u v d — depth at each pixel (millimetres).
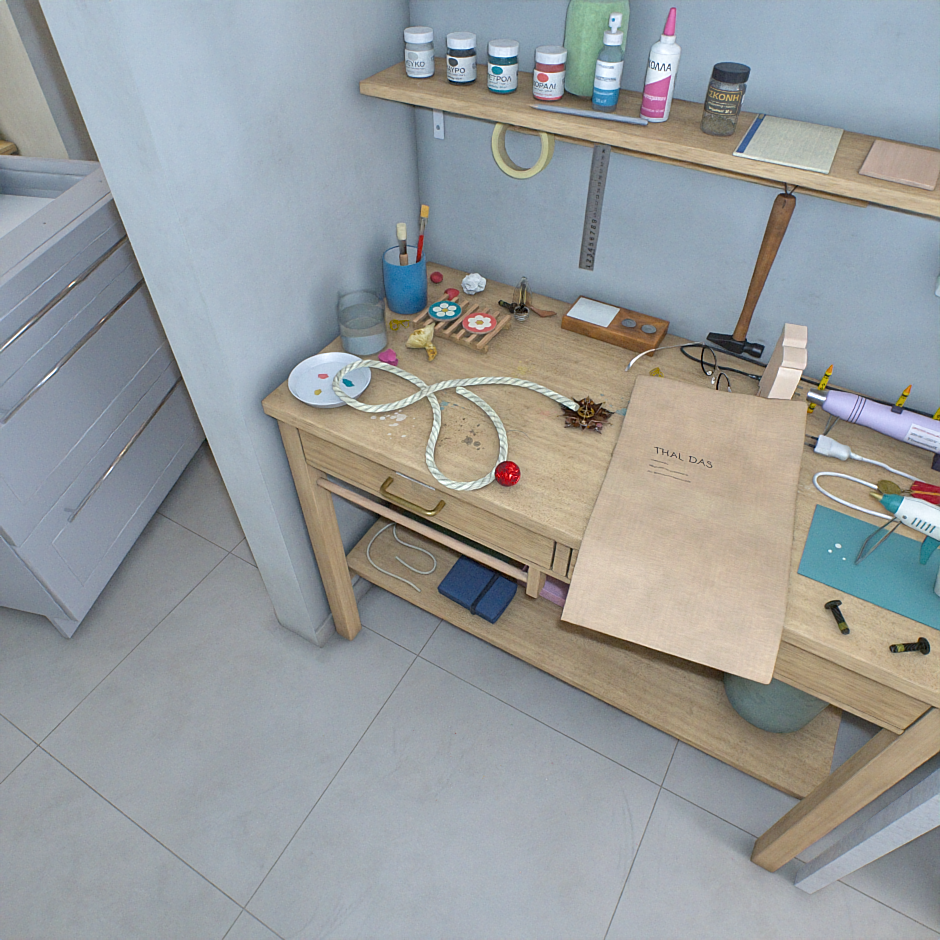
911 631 775
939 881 1250
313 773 1399
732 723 1248
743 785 1378
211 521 1865
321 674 1552
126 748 1433
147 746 1436
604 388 1078
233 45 795
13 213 1574
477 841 1309
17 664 1567
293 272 1039
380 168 1132
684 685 1301
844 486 931
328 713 1488
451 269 1331
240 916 1221
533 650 1355
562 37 959
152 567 1759
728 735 1233
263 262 974
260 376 1061
